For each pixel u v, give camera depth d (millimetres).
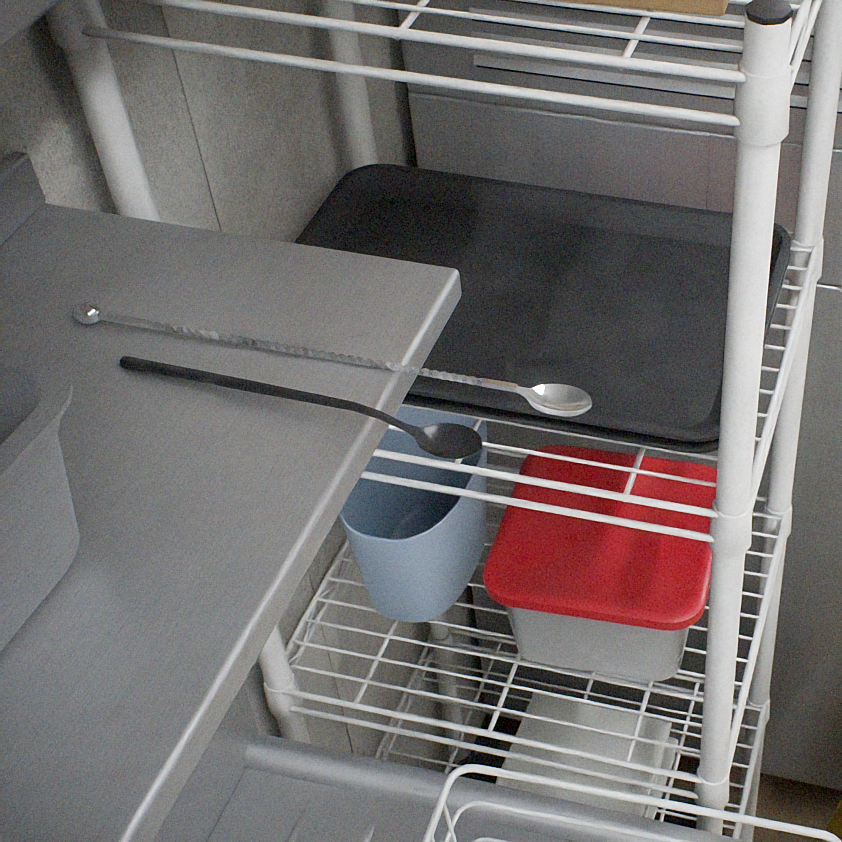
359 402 746
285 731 1370
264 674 1310
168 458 716
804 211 1212
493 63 1355
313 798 1238
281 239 1227
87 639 633
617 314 1142
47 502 621
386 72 814
